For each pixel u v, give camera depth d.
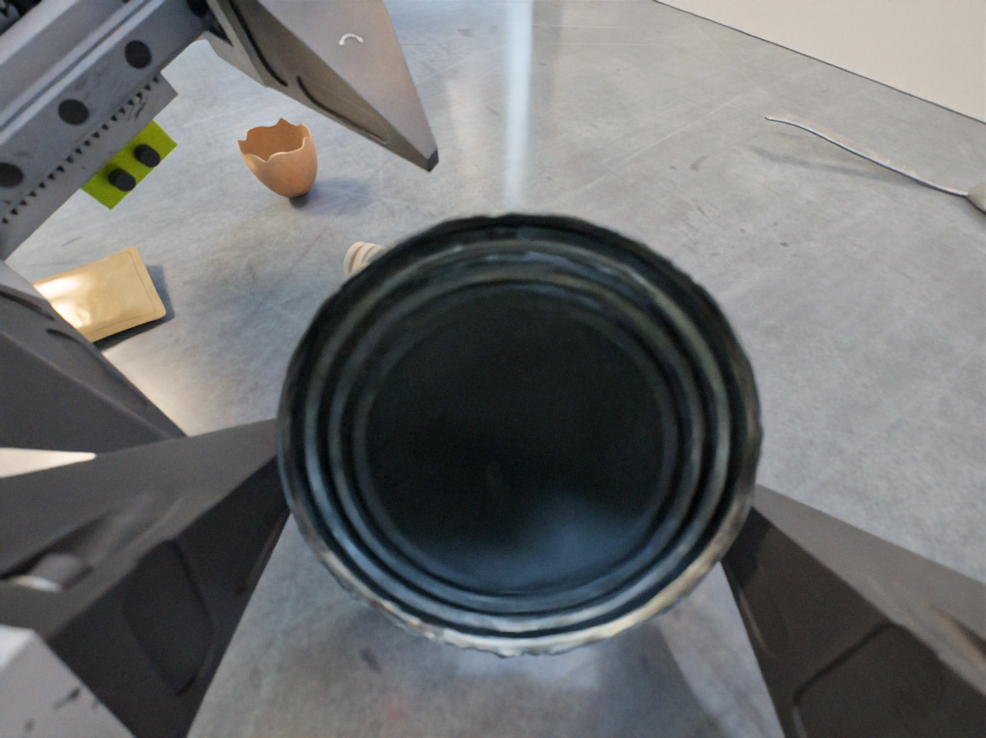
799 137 0.286
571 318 0.067
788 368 0.179
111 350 0.191
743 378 0.067
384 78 0.091
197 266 0.222
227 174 0.271
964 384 0.173
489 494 0.077
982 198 0.233
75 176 0.107
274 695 0.119
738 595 0.078
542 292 0.066
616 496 0.075
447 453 0.075
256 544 0.070
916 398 0.169
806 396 0.171
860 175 0.259
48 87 0.086
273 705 0.118
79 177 0.107
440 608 0.083
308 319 0.199
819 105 0.312
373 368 0.070
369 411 0.073
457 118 0.307
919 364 0.179
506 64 0.361
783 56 0.363
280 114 0.317
